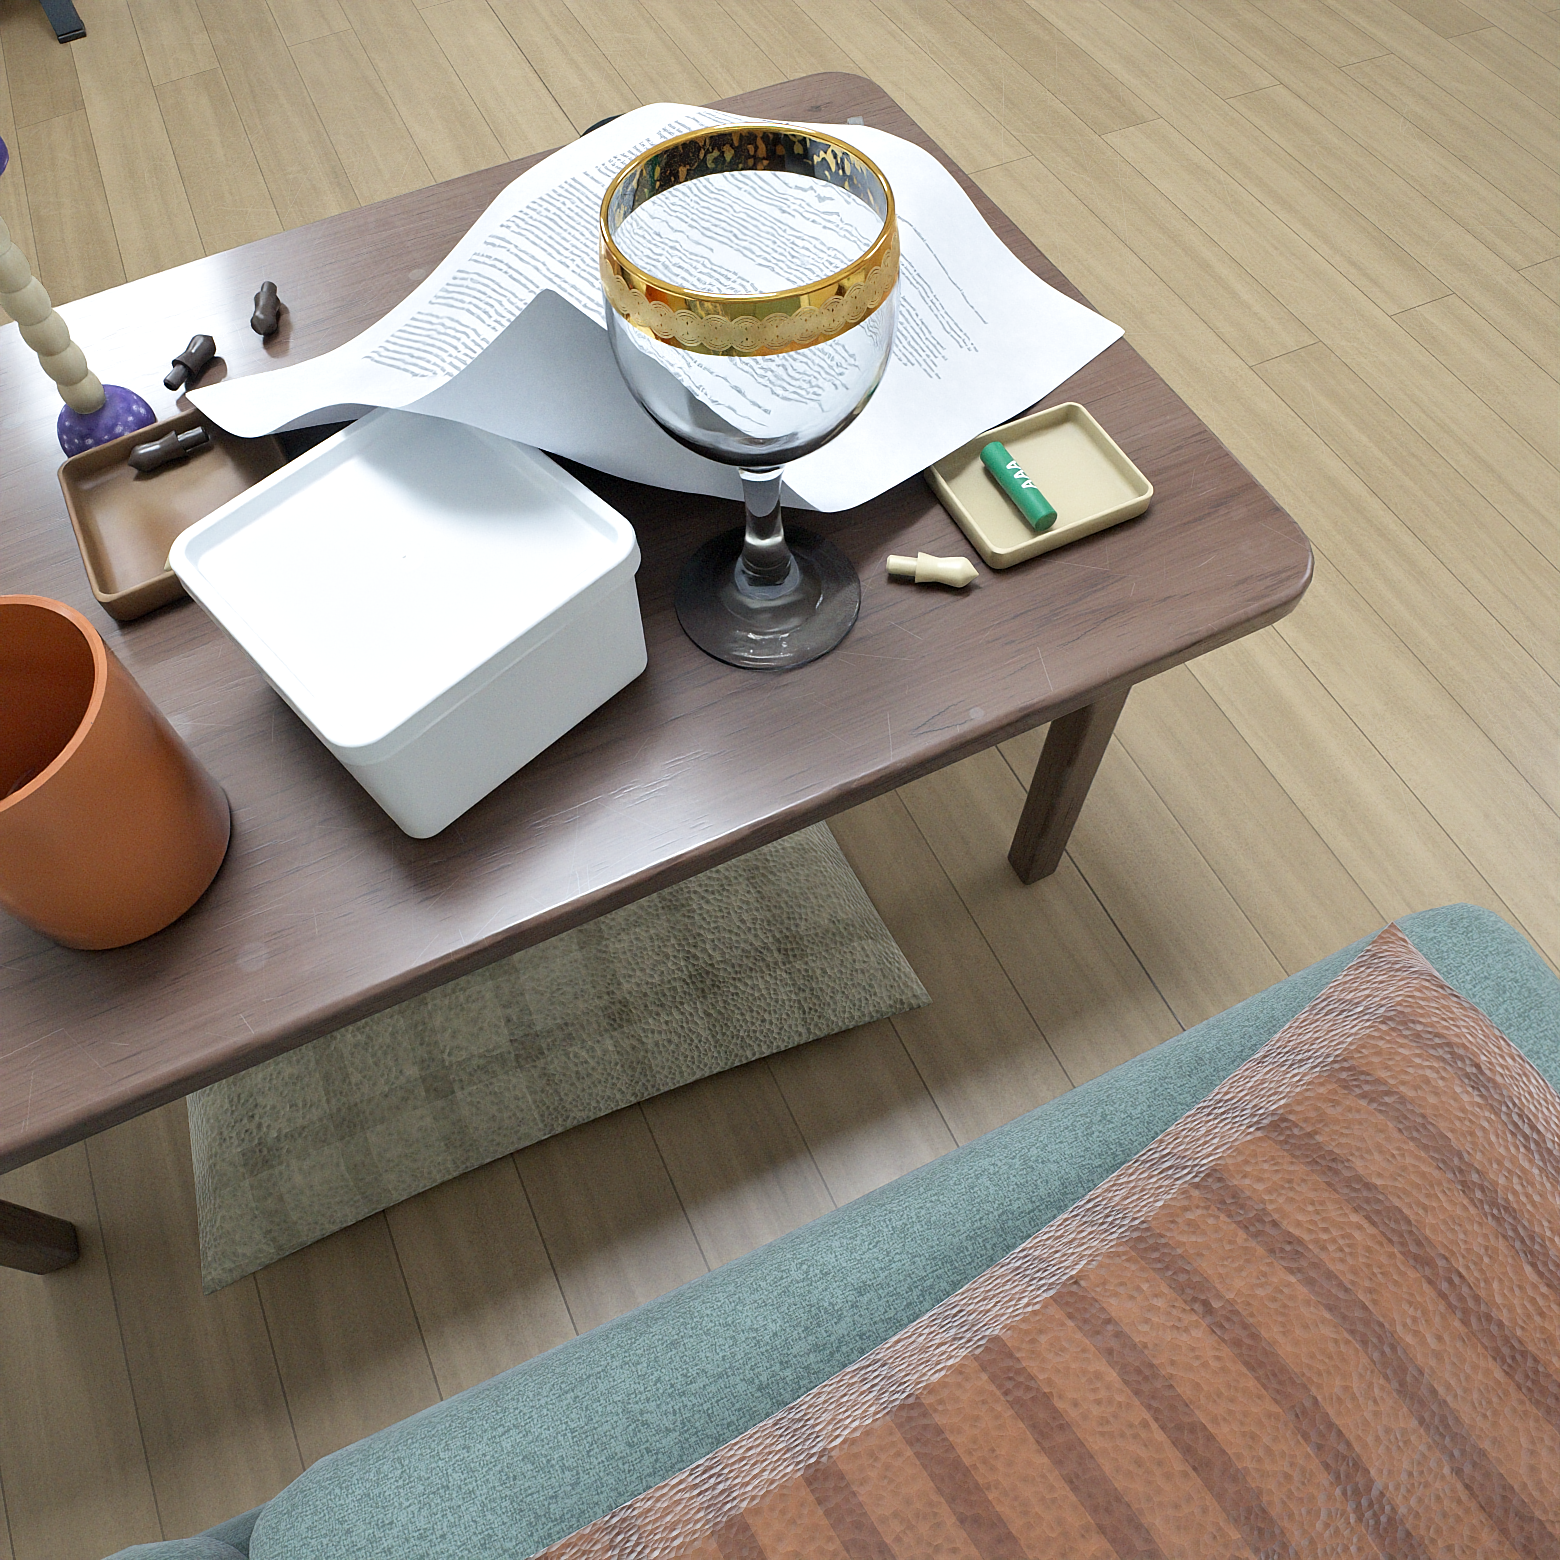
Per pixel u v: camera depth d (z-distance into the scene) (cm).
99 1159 64.6
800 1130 64.6
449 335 48.6
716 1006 62.7
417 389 40.0
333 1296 60.8
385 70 119.9
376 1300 60.7
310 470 39.5
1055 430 48.8
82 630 33.5
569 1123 62.1
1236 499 47.0
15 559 47.3
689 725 42.3
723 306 28.9
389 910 38.9
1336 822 73.1
